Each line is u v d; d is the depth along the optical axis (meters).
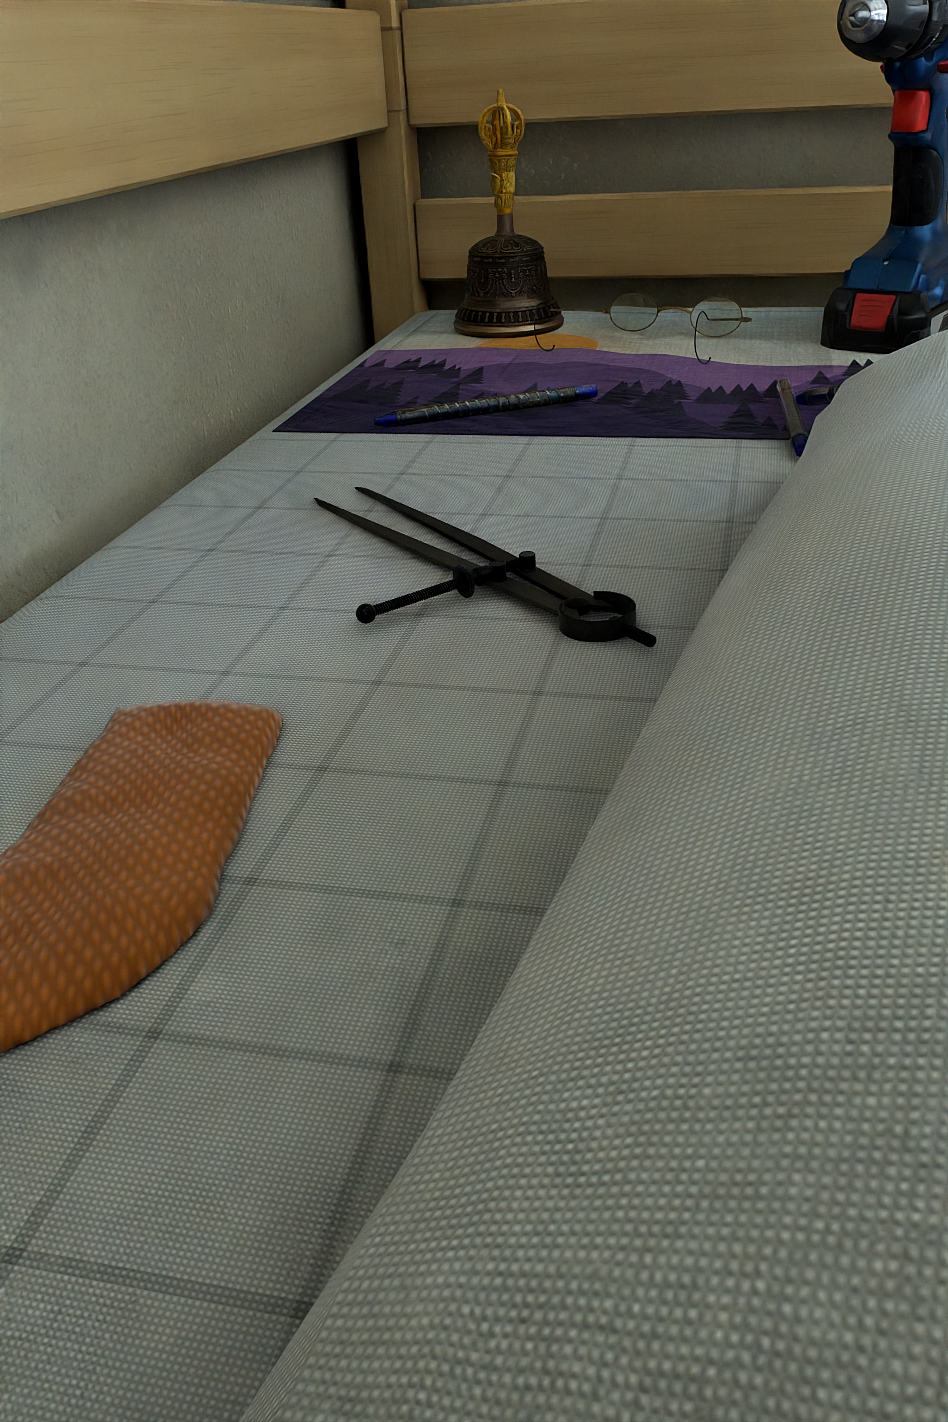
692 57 0.966
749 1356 0.117
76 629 0.485
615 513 0.574
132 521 0.741
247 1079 0.265
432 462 0.661
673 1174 0.133
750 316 0.961
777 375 0.789
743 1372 0.116
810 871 0.160
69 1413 0.201
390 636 0.464
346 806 0.360
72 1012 0.283
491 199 1.057
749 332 0.909
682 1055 0.145
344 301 1.084
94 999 0.286
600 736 0.389
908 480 0.252
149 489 0.759
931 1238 0.115
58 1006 0.282
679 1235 0.127
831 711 0.190
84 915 0.306
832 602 0.219
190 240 0.790
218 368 0.843
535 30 0.981
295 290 0.971
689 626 0.459
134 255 0.722
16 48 0.525
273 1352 0.208
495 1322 0.132
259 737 0.386
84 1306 0.218
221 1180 0.241
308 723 0.406
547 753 0.381
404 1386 0.132
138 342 0.733
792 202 1.002
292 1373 0.146
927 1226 0.116
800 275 1.031
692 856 0.179
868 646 0.201
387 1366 0.136
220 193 0.828
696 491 0.596
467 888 0.321
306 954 0.301
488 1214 0.143
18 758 0.395
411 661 0.444
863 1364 0.112
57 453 0.656
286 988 0.290
